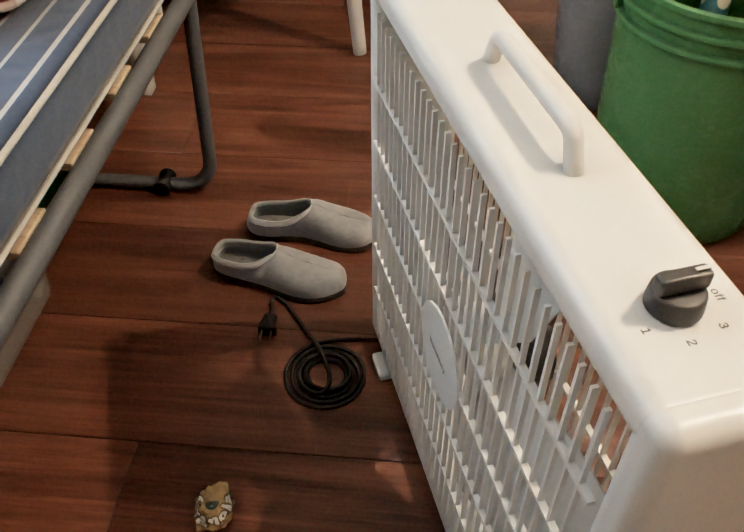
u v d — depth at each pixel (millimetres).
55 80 704
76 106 751
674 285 370
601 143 488
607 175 465
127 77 850
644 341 373
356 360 1010
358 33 1531
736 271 1120
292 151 1338
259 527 847
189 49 1069
